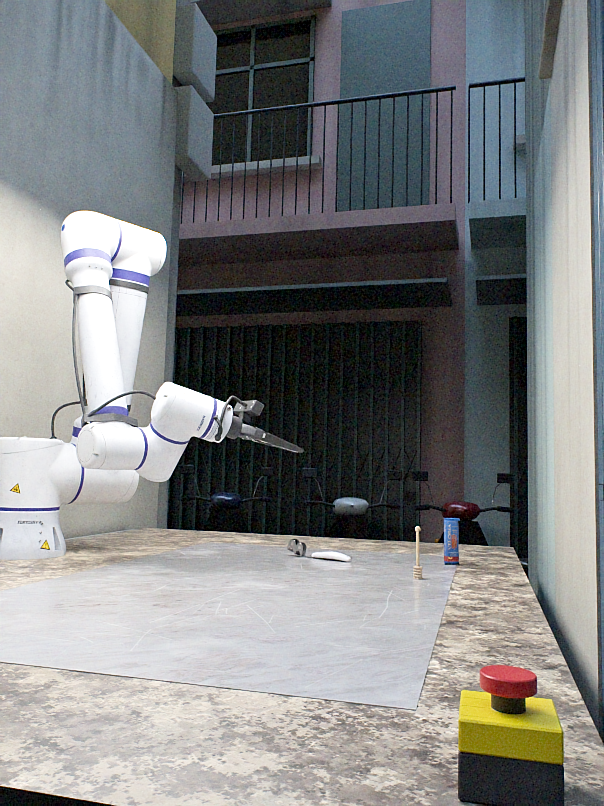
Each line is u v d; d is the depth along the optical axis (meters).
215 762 0.512
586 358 1.117
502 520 5.370
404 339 5.646
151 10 2.722
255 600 1.153
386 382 5.648
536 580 2.309
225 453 5.963
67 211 2.129
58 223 2.085
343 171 6.017
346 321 5.884
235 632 0.920
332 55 6.187
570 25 1.335
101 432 1.466
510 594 1.290
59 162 2.090
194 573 1.434
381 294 5.342
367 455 5.660
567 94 1.387
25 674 0.713
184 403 1.536
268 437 1.634
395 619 1.032
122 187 2.448
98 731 0.565
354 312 5.873
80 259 1.626
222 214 6.311
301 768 0.505
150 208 2.651
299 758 0.523
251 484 5.866
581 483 1.178
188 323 6.284
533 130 2.456
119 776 0.484
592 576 1.053
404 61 5.975
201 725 0.585
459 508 4.560
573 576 1.291
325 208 6.046
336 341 5.836
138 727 0.576
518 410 5.379
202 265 6.309
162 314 2.748
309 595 1.214
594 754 0.546
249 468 5.923
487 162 5.705
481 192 5.692
